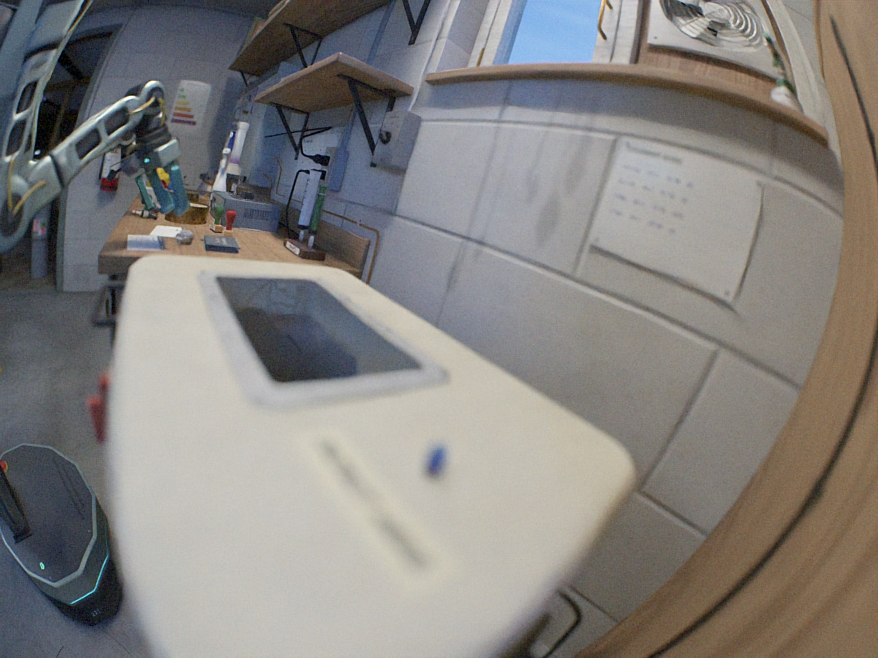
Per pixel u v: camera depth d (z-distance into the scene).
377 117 0.741
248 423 0.179
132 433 0.134
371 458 0.187
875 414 0.053
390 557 0.129
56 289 1.650
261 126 1.097
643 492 0.358
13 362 0.858
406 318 0.443
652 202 0.350
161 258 0.384
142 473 0.117
